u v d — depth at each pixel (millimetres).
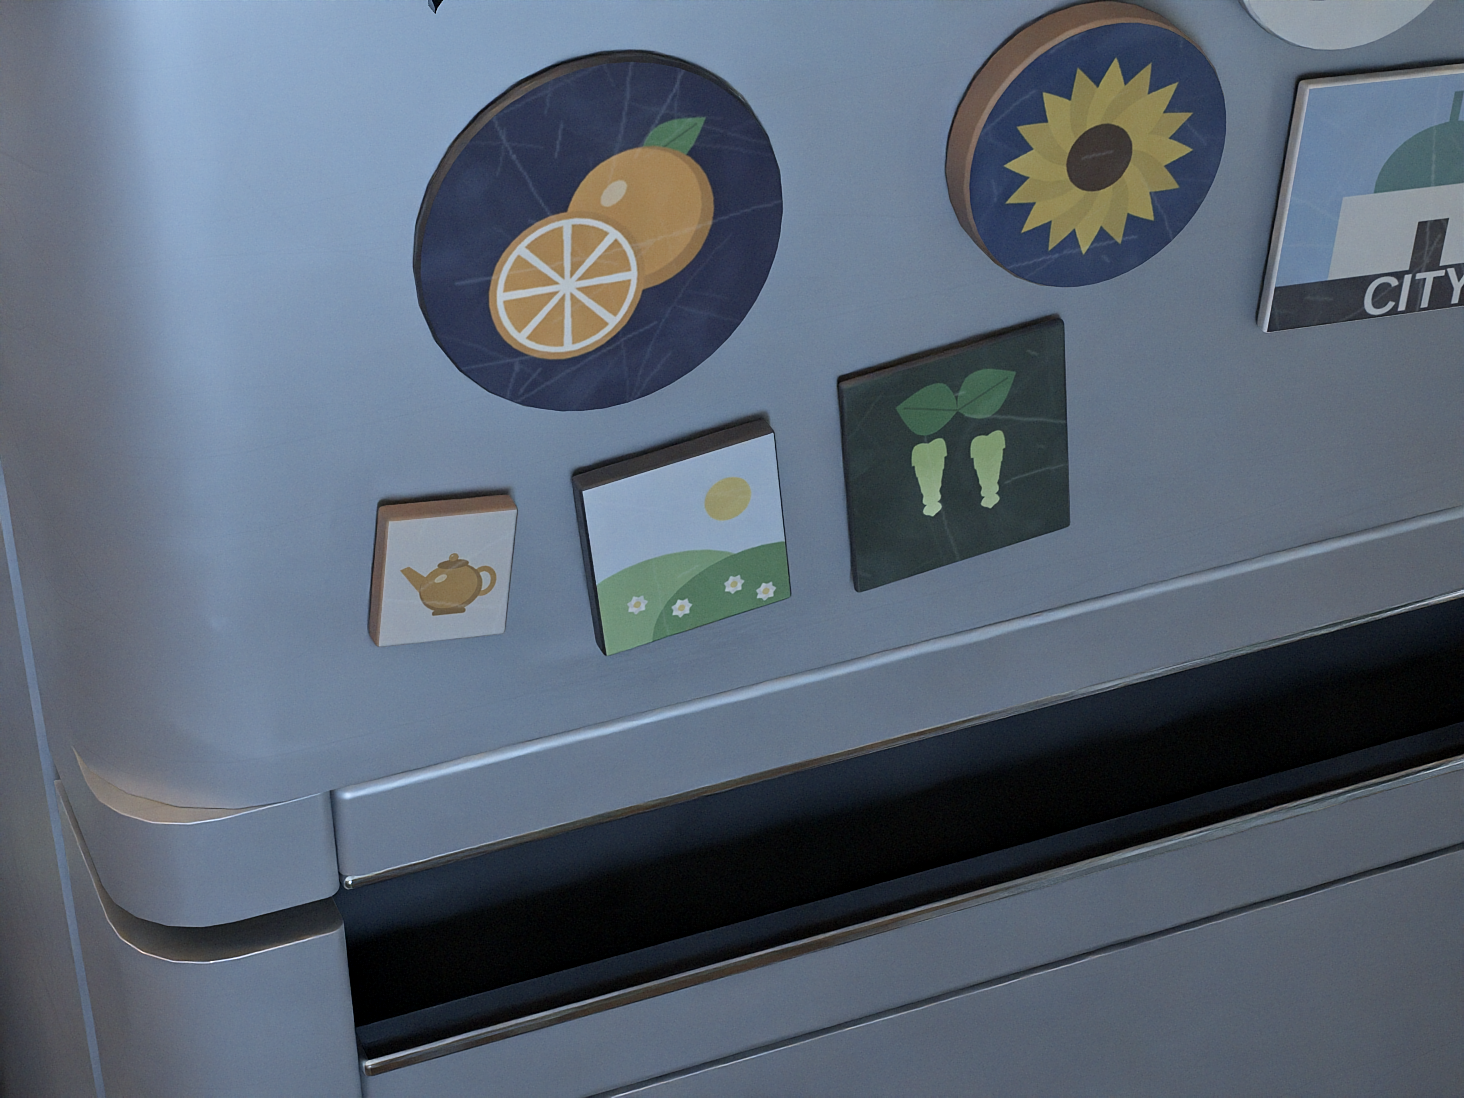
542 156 642
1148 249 703
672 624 710
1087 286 717
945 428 717
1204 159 696
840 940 790
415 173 638
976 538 736
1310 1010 873
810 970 793
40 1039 976
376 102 627
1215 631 786
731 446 692
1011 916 810
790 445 708
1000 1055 835
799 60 658
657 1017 781
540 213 649
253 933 729
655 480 689
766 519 705
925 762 837
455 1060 763
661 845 817
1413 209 733
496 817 730
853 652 745
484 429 675
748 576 712
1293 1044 877
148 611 676
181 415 648
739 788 817
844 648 744
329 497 669
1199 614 781
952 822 852
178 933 730
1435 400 775
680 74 645
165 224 625
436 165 639
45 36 606
